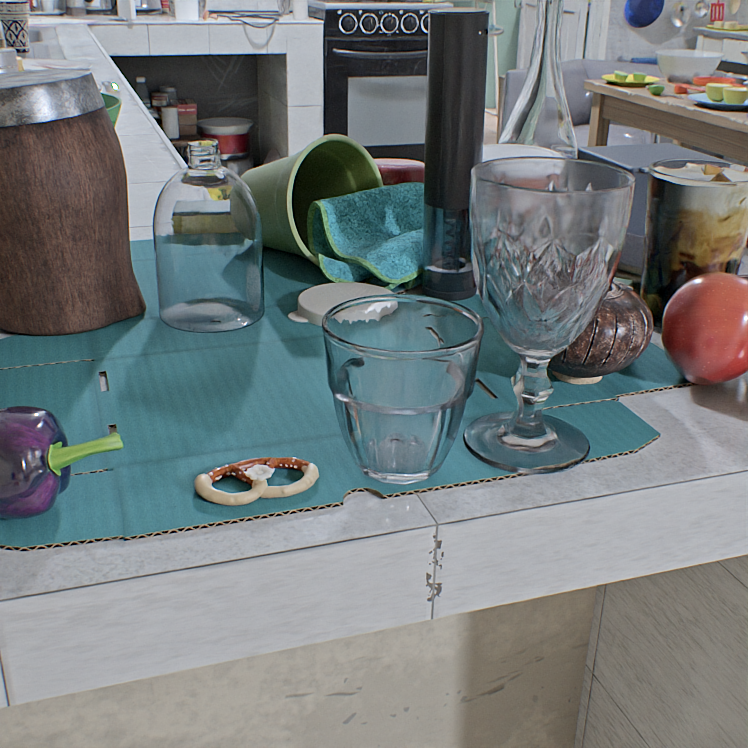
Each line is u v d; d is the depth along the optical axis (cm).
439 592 50.4
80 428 56.6
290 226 79.7
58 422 48.1
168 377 63.4
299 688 113.6
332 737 118.5
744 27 447.8
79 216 66.1
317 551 46.7
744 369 61.4
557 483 52.5
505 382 63.7
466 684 122.4
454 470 52.9
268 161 389.0
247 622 47.1
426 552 49.0
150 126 149.4
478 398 61.4
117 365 65.0
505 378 64.3
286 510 48.9
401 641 115.8
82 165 65.1
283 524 48.2
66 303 68.4
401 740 122.7
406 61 373.9
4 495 45.1
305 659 112.1
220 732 112.4
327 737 118.3
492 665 122.5
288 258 87.7
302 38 353.7
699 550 55.6
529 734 130.2
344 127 376.5
